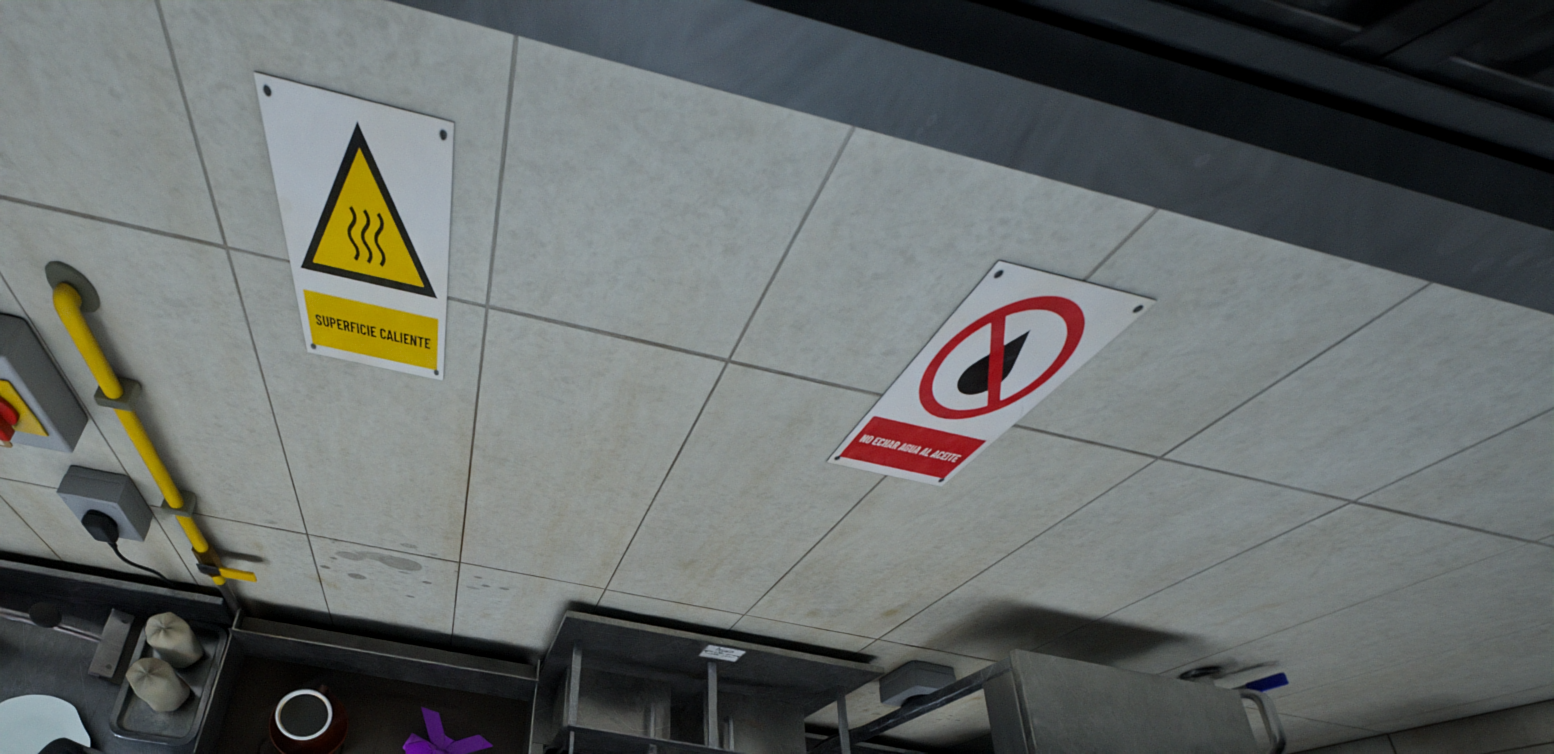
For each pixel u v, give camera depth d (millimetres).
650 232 477
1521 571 697
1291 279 456
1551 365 491
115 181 488
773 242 474
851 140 411
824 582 866
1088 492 663
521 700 1193
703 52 278
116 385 649
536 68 396
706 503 747
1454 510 630
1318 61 261
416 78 408
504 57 393
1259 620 832
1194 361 521
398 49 395
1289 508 652
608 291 523
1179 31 260
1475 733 989
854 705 1230
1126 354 522
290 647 1089
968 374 553
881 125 294
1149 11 254
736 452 668
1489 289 327
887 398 584
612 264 502
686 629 1030
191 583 1081
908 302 503
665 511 768
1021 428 600
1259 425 567
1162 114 280
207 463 785
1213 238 439
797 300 512
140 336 619
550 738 1190
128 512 835
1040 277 473
